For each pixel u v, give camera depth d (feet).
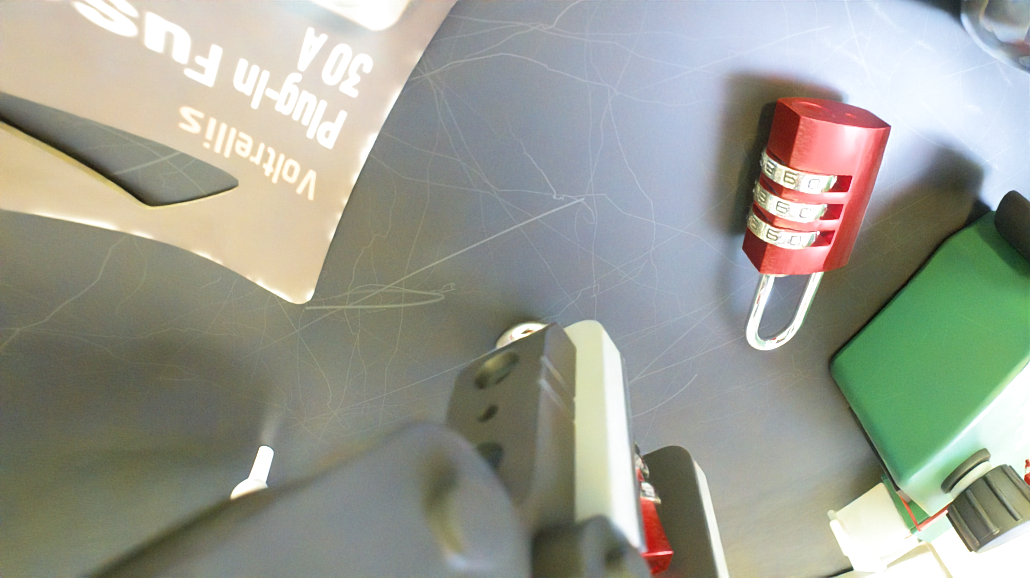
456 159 0.268
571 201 0.300
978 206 0.394
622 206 0.310
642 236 0.325
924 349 0.371
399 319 0.316
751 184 0.322
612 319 0.357
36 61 0.180
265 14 0.184
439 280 0.307
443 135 0.259
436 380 0.352
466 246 0.299
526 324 0.334
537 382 0.182
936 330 0.369
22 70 0.181
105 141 0.202
